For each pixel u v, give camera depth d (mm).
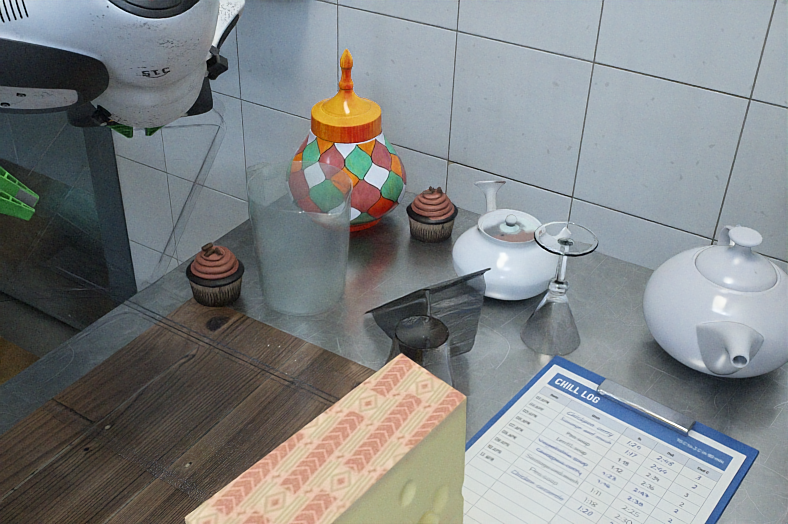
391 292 1047
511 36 1183
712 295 881
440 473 590
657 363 952
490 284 1002
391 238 1147
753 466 829
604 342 980
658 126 1134
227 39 1453
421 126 1330
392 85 1323
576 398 895
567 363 942
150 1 468
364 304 1026
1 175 781
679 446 842
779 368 950
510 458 823
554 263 1023
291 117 1460
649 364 950
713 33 1043
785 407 899
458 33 1223
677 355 908
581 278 1083
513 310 1025
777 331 868
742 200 1121
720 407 897
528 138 1243
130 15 466
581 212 1254
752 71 1039
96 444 827
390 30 1279
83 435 836
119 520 754
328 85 1387
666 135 1134
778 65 1020
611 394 890
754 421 881
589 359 955
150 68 519
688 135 1118
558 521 763
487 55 1216
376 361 942
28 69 489
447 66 1257
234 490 514
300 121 1453
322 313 1009
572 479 804
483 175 1313
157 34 483
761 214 1116
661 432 857
